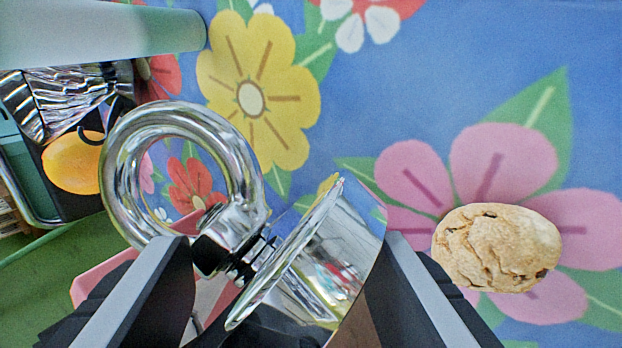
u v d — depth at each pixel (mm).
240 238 71
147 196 411
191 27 204
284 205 242
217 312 55
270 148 225
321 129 190
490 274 126
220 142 73
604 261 129
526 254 121
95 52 164
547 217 135
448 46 131
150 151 350
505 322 168
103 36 162
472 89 132
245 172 74
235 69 214
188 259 70
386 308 62
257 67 201
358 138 177
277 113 207
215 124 73
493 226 127
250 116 225
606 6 101
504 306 164
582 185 123
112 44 168
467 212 137
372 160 177
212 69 229
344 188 65
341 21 155
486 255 125
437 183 159
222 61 219
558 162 125
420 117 151
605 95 109
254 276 52
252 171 75
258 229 75
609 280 131
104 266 245
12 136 882
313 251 52
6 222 944
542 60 115
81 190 350
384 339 63
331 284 51
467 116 138
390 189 177
